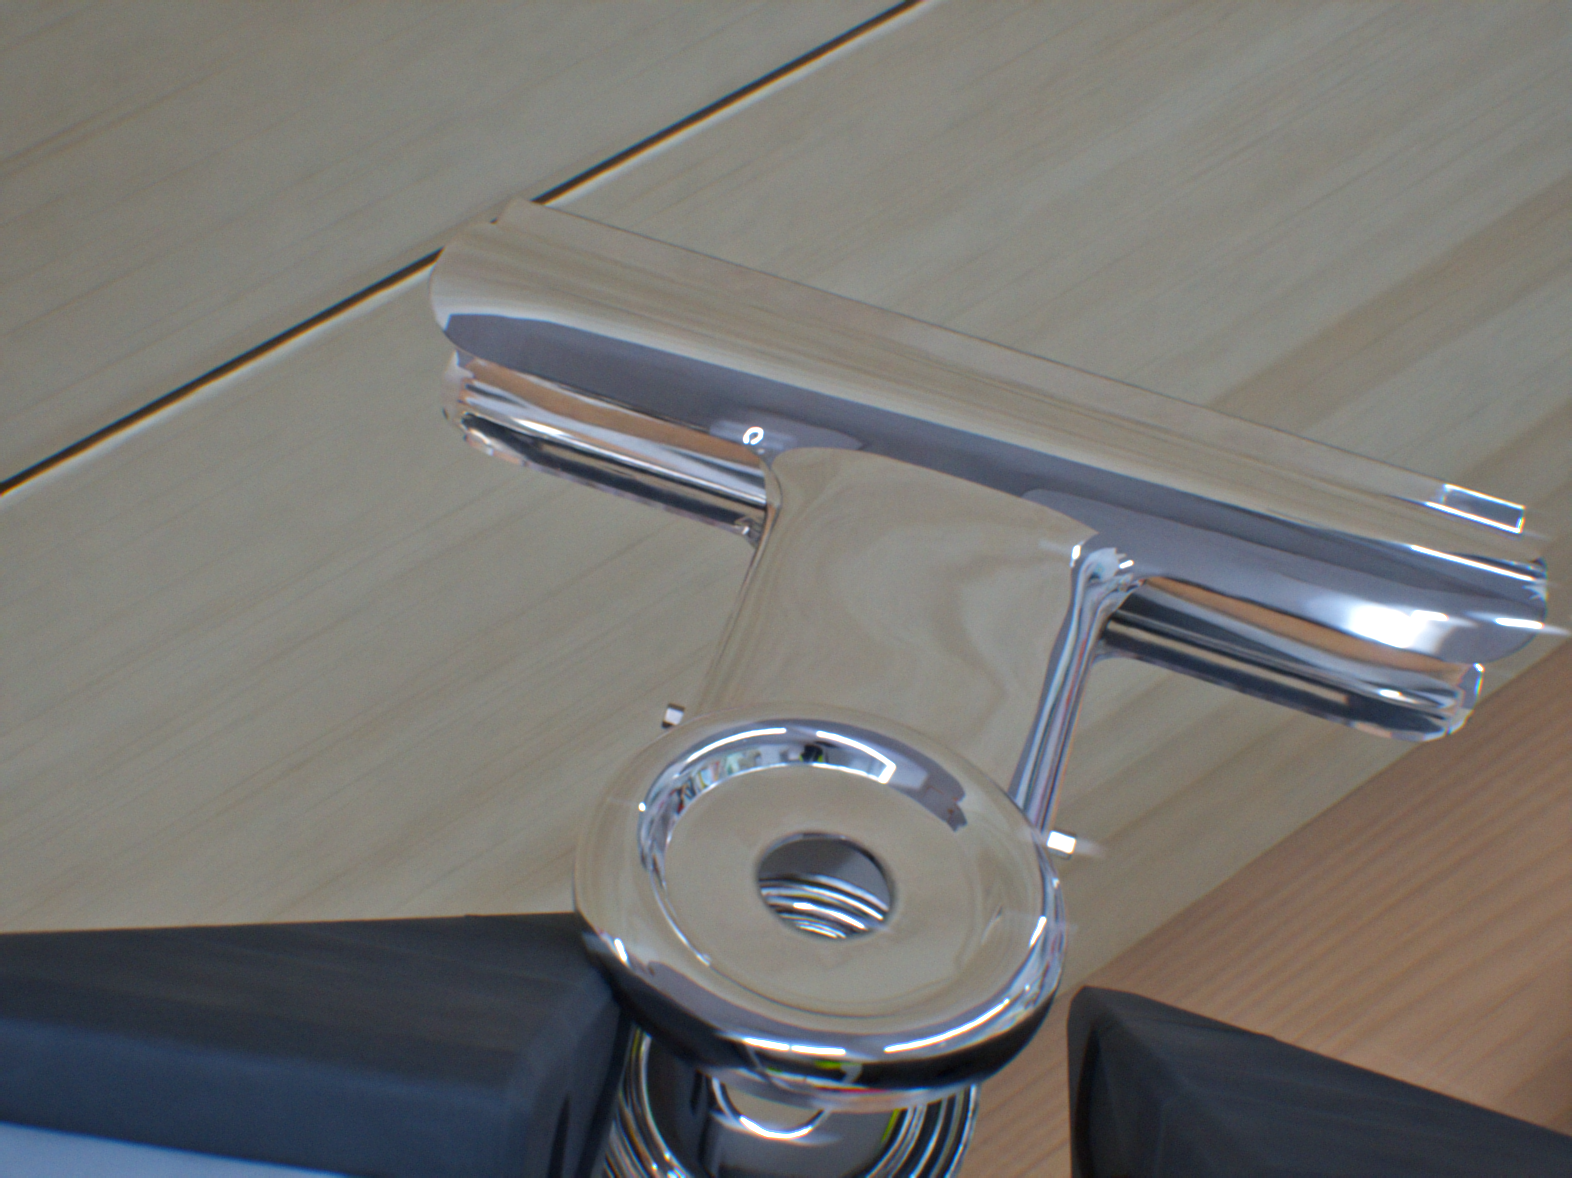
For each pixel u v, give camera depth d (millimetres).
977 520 143
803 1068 109
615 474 158
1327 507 147
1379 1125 100
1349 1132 96
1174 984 416
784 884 152
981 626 137
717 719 125
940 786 125
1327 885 425
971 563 140
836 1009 113
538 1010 96
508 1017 93
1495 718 443
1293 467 154
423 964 105
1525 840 427
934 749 127
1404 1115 104
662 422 161
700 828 121
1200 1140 94
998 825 123
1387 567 144
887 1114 149
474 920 127
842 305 159
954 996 114
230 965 96
